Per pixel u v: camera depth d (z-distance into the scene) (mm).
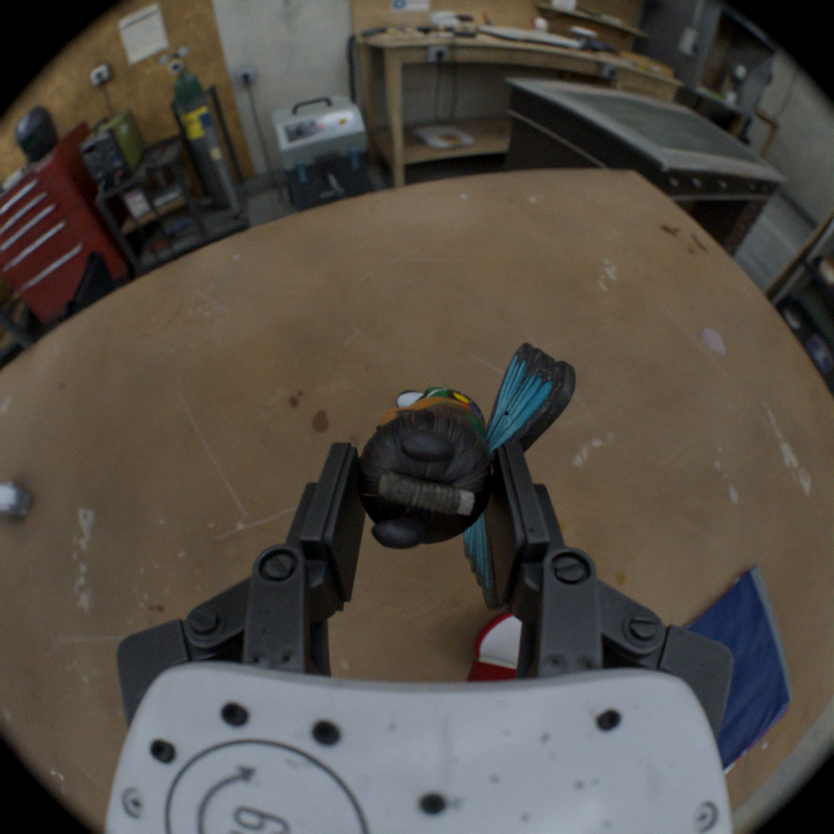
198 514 280
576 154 1017
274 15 939
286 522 280
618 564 264
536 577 78
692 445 309
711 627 229
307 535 79
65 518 269
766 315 400
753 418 322
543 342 356
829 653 192
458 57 1126
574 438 312
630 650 60
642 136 787
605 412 323
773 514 274
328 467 100
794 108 1605
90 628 225
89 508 276
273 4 877
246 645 58
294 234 436
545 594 69
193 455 303
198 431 314
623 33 1310
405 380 336
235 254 423
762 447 307
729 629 226
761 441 310
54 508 272
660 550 267
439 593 259
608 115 854
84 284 991
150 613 240
